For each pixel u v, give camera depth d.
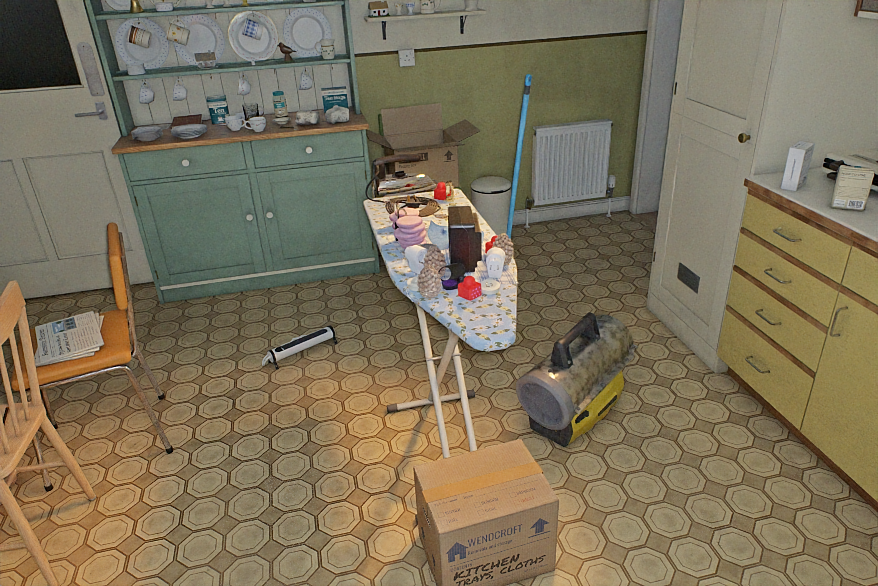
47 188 3.474
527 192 4.303
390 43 3.680
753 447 2.432
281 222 3.557
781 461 2.364
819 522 2.120
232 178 3.381
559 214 4.418
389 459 2.453
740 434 2.496
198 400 2.822
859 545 2.037
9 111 3.259
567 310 3.362
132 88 3.451
